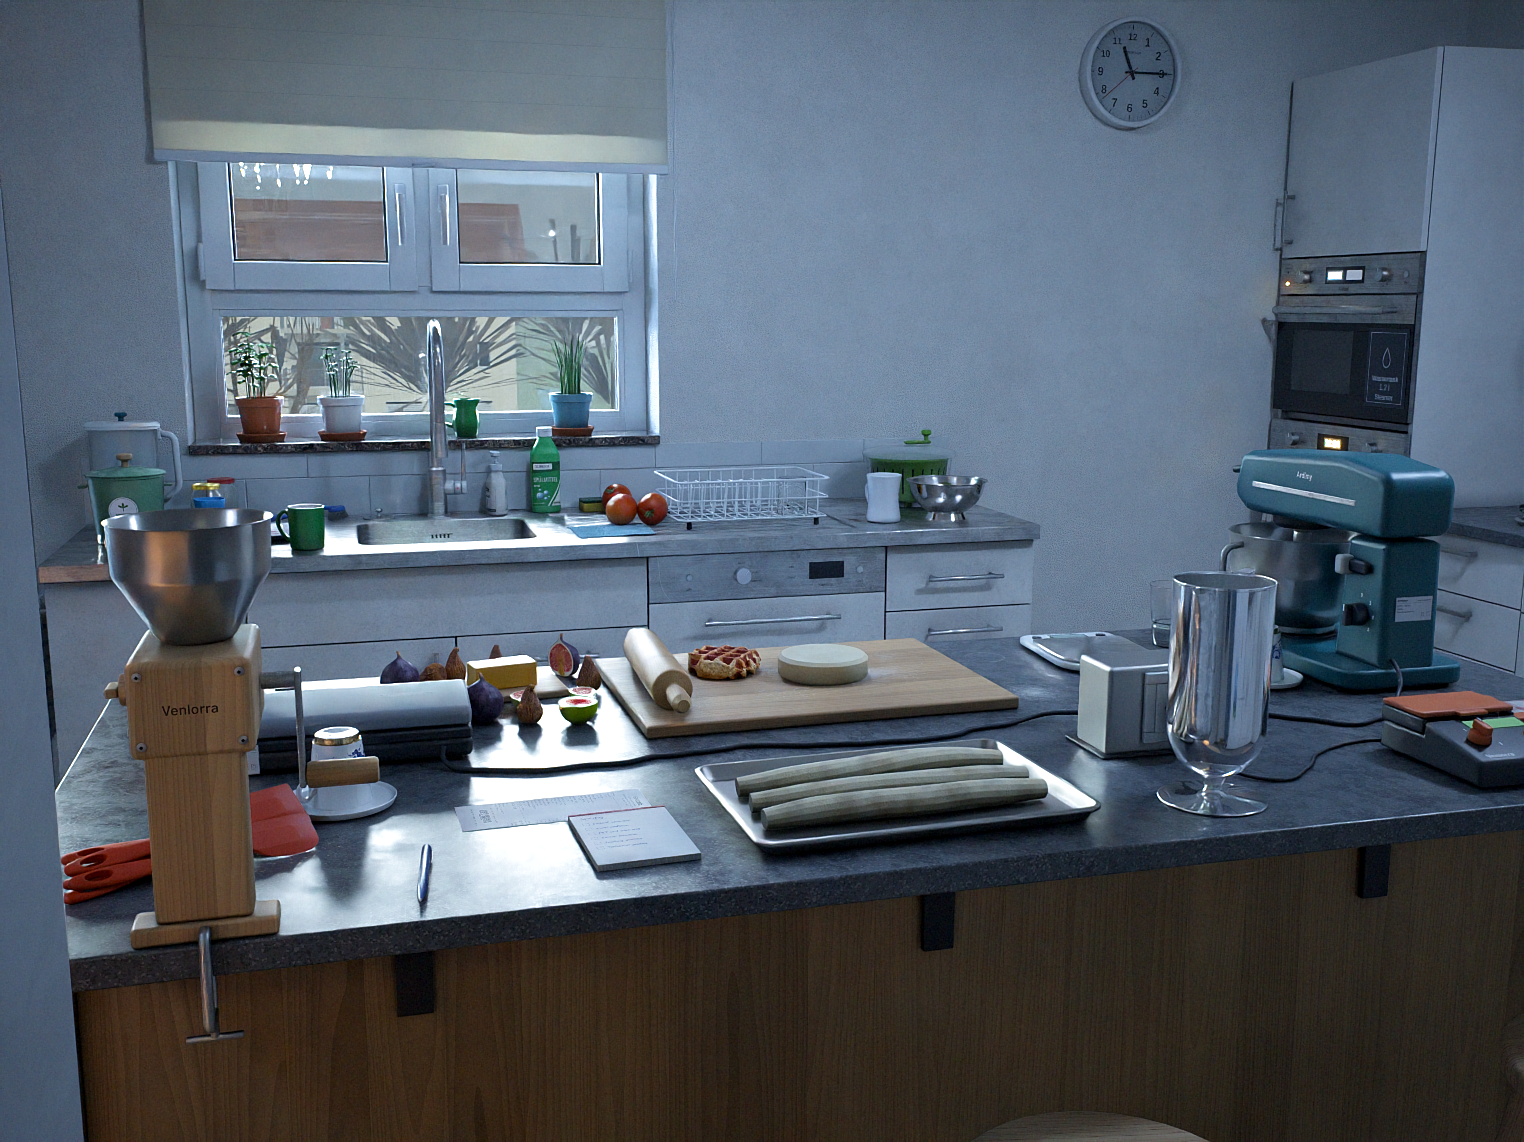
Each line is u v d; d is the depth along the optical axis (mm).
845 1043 1799
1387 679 2104
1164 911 1891
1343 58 4395
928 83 4067
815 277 4074
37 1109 387
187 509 1363
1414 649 2113
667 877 1425
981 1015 1844
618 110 3837
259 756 1722
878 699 1999
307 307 3892
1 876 367
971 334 4228
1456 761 1715
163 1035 1574
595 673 2098
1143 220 4311
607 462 3998
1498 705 1797
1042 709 2019
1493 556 3668
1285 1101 1996
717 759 1794
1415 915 2001
